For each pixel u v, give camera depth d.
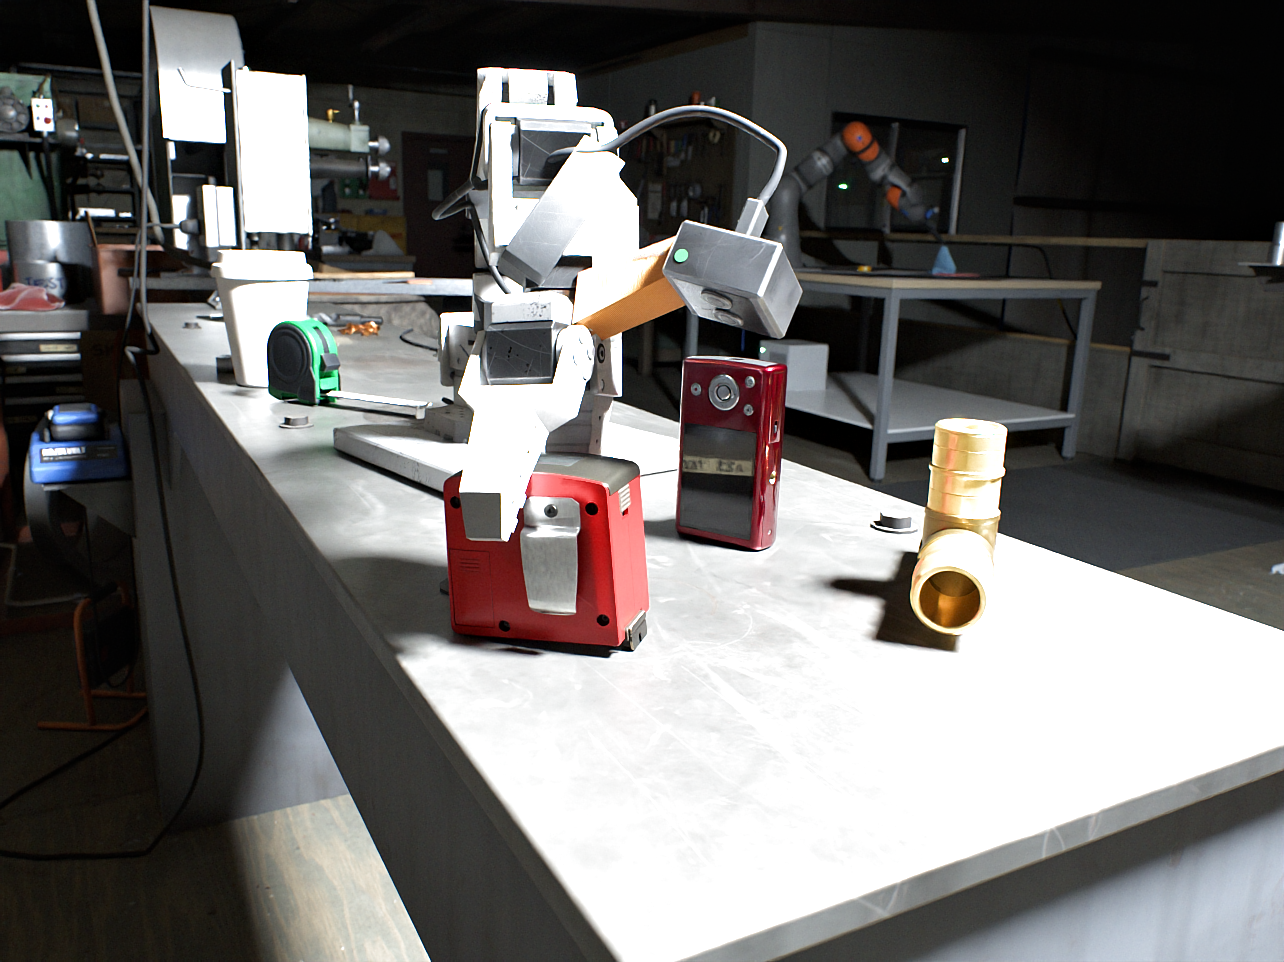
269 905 1.582
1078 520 3.940
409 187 12.299
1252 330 4.387
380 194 11.994
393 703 0.442
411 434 0.706
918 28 7.736
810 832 0.279
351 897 1.607
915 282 4.283
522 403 0.381
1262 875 0.373
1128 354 4.961
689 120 7.669
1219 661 0.404
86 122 10.062
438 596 0.447
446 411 0.713
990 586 0.413
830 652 0.401
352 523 0.552
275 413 0.858
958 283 4.404
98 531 3.255
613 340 0.447
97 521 3.275
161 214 3.128
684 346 7.495
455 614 0.403
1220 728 0.348
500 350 0.396
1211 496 4.395
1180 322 4.671
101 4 9.222
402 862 0.453
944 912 0.288
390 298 2.185
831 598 0.461
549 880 0.260
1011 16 8.022
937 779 0.309
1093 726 0.346
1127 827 0.306
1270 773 0.340
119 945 1.484
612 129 0.418
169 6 9.593
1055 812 0.293
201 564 1.681
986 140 8.406
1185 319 4.649
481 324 0.645
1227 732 0.345
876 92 7.779
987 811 0.292
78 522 3.381
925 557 0.420
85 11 9.473
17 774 1.927
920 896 0.266
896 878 0.261
